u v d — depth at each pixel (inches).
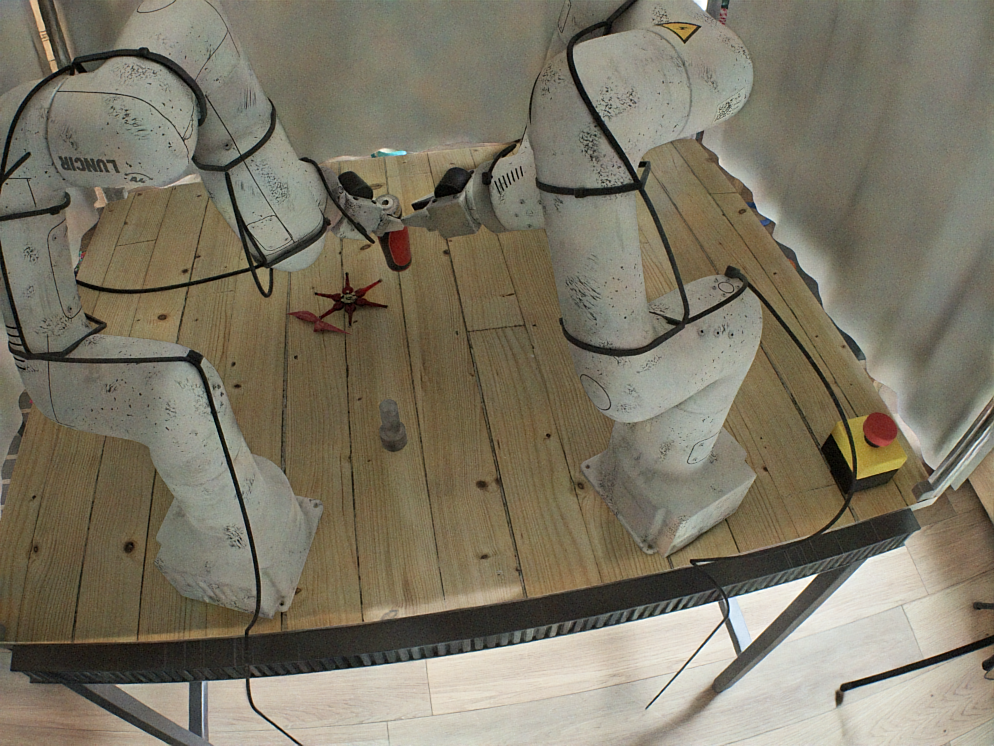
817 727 48.86
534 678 53.52
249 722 50.23
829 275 35.10
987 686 48.83
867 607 56.22
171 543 22.82
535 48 42.87
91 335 18.93
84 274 38.00
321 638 23.62
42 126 14.37
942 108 24.26
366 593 24.80
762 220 96.45
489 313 35.26
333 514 27.15
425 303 35.79
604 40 15.18
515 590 24.91
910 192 27.53
